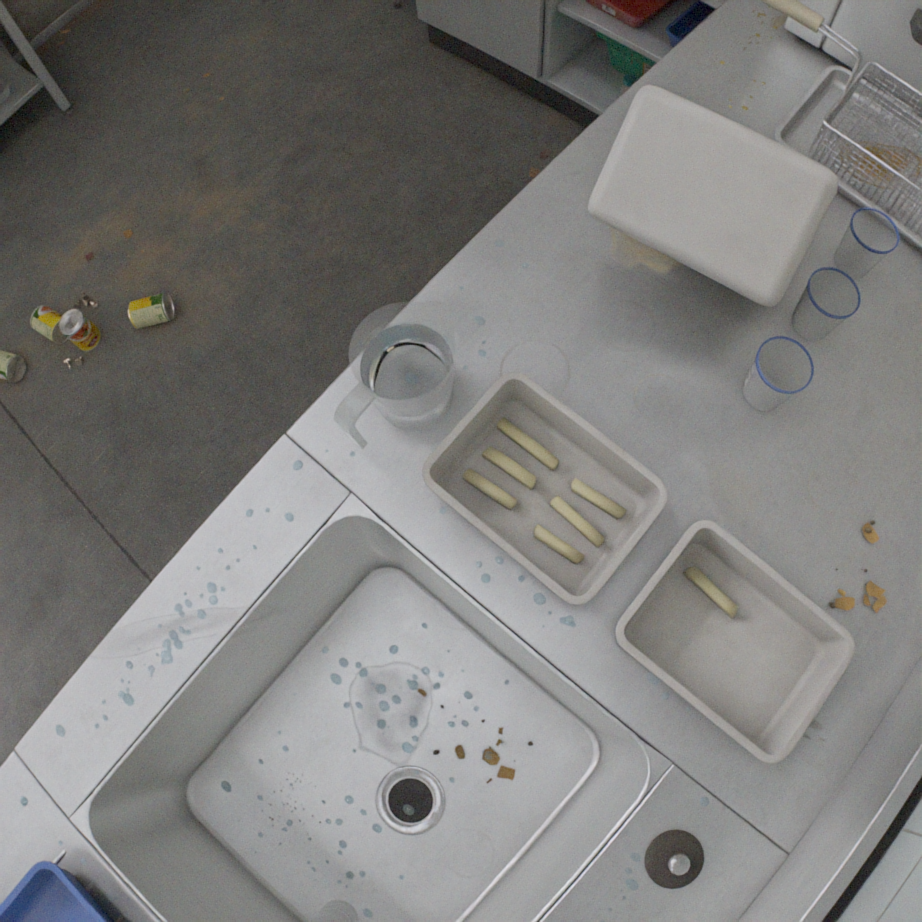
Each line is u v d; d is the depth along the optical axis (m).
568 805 0.814
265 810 0.839
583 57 1.856
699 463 0.717
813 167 0.521
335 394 0.758
